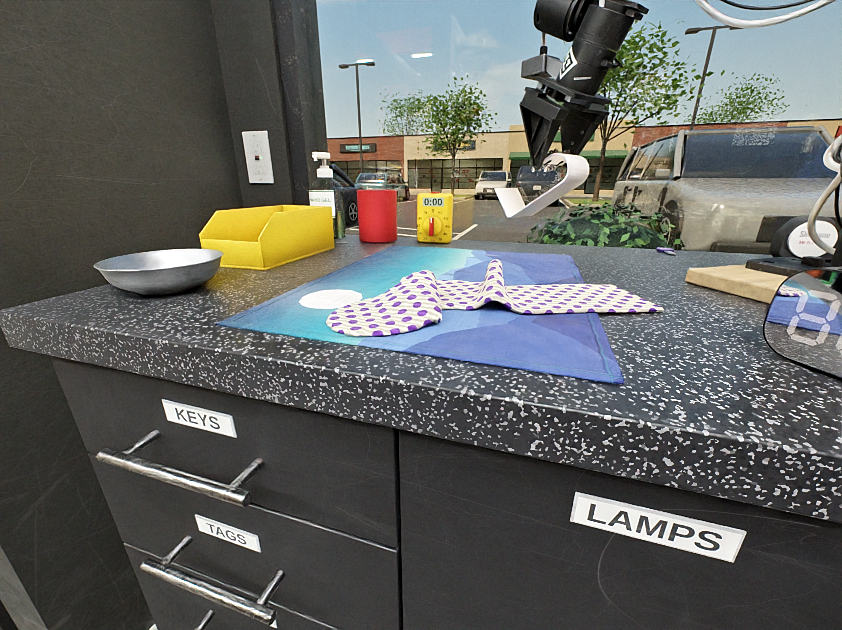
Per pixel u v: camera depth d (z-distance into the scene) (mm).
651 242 1011
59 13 542
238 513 370
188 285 385
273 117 817
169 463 379
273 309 341
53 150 553
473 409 212
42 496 585
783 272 404
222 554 407
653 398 204
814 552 204
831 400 202
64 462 609
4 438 534
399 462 279
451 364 241
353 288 407
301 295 383
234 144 870
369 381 229
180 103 735
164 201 725
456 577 301
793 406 197
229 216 553
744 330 297
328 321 301
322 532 337
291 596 392
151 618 796
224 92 832
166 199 729
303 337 282
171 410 343
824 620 215
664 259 571
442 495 276
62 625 632
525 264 529
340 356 252
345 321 299
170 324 308
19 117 513
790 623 222
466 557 290
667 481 190
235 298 377
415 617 336
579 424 195
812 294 231
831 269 221
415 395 222
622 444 191
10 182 511
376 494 298
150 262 435
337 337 280
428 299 313
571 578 264
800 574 210
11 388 535
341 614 373
